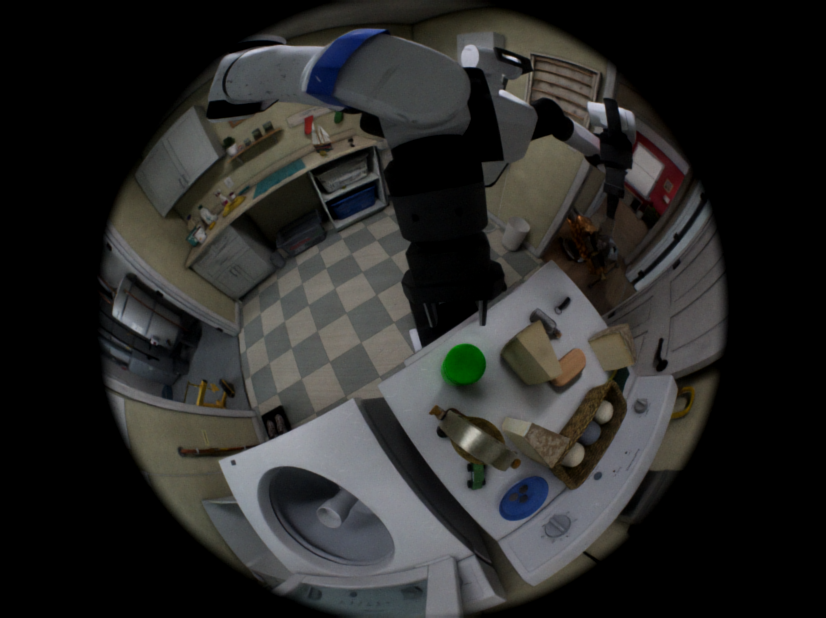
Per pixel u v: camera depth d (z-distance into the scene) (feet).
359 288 5.315
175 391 3.787
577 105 1.195
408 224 0.476
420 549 0.623
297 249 6.368
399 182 0.396
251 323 5.130
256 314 5.273
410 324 4.706
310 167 3.795
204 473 1.007
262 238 5.714
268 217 5.558
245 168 3.518
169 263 2.144
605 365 1.083
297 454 1.047
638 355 1.416
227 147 2.333
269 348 4.674
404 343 4.499
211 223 3.421
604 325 1.299
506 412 1.133
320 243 6.419
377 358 4.381
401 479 0.969
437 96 0.204
